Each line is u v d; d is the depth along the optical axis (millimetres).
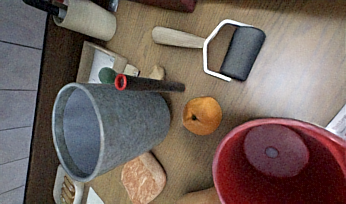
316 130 94
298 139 169
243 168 180
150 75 251
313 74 166
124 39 321
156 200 291
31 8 280
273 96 186
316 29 163
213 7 220
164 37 233
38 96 349
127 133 161
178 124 259
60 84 367
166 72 268
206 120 185
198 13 232
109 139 143
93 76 375
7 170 364
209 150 232
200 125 185
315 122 167
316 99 165
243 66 171
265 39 188
